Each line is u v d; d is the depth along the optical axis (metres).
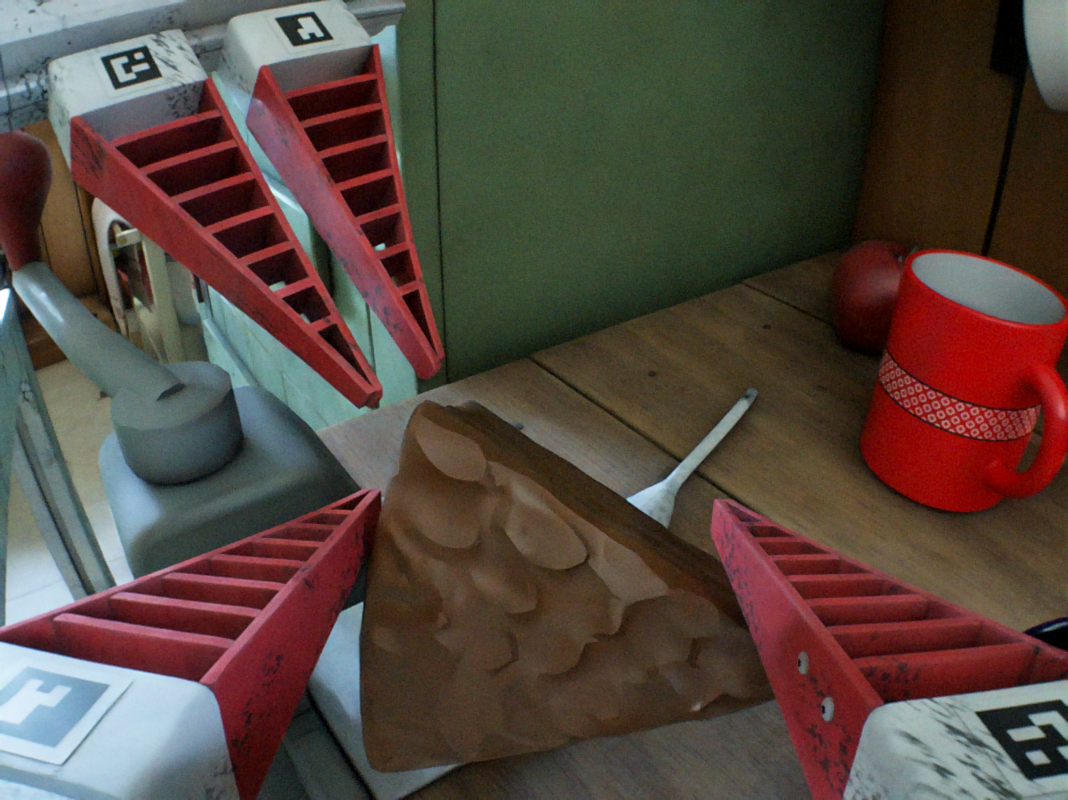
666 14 0.391
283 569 0.123
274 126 0.186
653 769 0.208
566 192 0.410
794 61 0.473
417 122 0.337
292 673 0.109
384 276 0.178
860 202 0.604
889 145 0.561
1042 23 0.288
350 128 0.195
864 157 0.578
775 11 0.440
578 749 0.215
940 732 0.072
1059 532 0.291
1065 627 0.153
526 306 0.431
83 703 0.072
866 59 0.522
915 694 0.090
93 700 0.073
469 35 0.330
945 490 0.298
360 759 0.206
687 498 0.317
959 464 0.290
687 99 0.431
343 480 0.186
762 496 0.318
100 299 2.363
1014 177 0.479
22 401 0.497
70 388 2.053
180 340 1.584
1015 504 0.309
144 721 0.071
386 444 0.347
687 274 0.504
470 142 0.359
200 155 0.163
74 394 2.024
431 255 0.376
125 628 0.092
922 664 0.089
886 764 0.072
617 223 0.444
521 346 0.442
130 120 0.165
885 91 0.544
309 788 0.200
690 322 0.458
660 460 0.339
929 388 0.286
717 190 0.485
